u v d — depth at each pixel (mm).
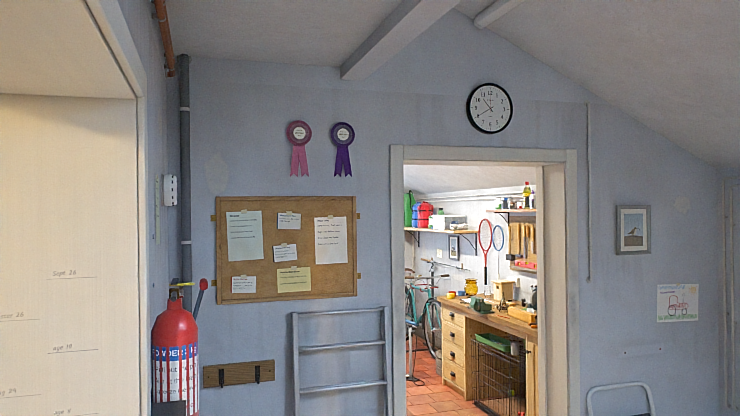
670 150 3021
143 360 1136
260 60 2330
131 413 1123
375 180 2498
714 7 1938
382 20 1861
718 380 3115
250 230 2313
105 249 1110
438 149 2575
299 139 2372
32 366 1070
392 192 2504
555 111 2793
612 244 2898
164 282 1954
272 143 2358
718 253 3112
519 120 2728
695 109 2617
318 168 2418
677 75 2415
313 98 2414
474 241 5883
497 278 5344
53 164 1083
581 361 2833
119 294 1118
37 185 1074
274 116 2361
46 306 1078
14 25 681
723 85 2348
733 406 3003
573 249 2801
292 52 2221
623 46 2374
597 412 2863
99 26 707
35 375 1071
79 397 1094
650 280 2973
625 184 2926
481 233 5735
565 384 2814
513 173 4755
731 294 3006
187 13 1776
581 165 2841
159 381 1259
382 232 2508
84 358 1097
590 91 2858
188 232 2206
